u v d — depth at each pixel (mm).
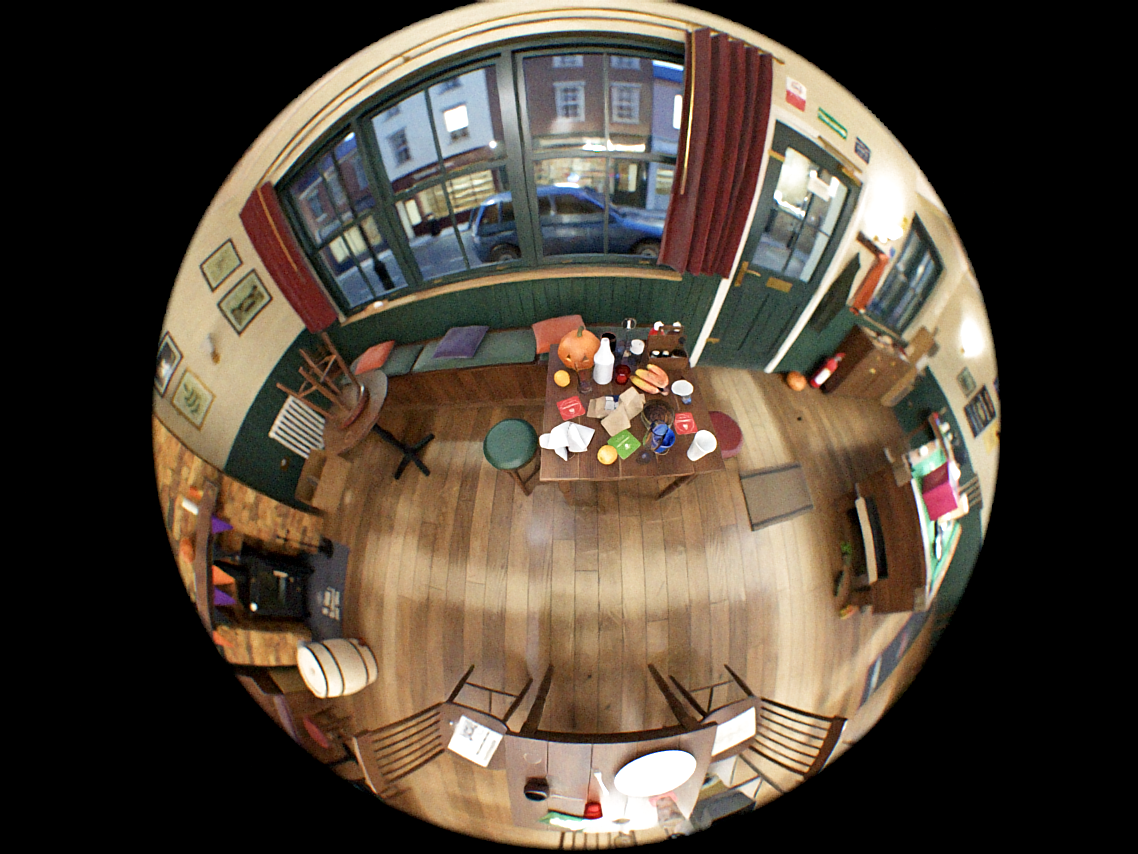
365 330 1521
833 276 932
